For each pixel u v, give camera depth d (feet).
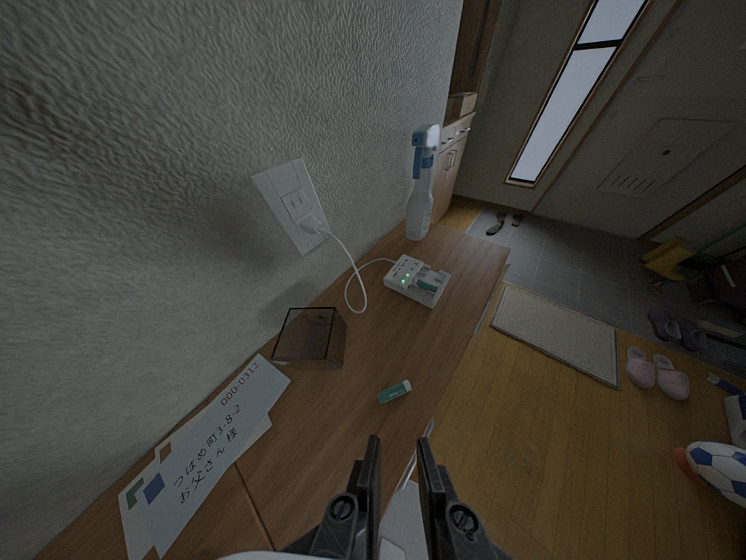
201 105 0.413
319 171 0.749
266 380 0.836
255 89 0.474
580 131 3.927
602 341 3.153
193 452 0.683
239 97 0.457
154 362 0.589
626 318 3.386
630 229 4.617
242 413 0.756
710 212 3.508
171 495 0.607
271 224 0.696
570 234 5.073
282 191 0.647
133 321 0.499
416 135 0.774
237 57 0.420
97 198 0.360
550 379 2.911
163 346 0.589
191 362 0.693
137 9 0.297
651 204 4.093
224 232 0.581
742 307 2.950
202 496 0.600
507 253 1.210
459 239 1.354
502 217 5.844
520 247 4.945
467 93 3.489
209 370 0.774
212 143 0.460
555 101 4.015
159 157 0.402
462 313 0.964
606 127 3.772
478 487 2.247
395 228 1.531
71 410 0.472
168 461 0.671
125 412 0.583
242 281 0.710
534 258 4.634
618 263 4.242
